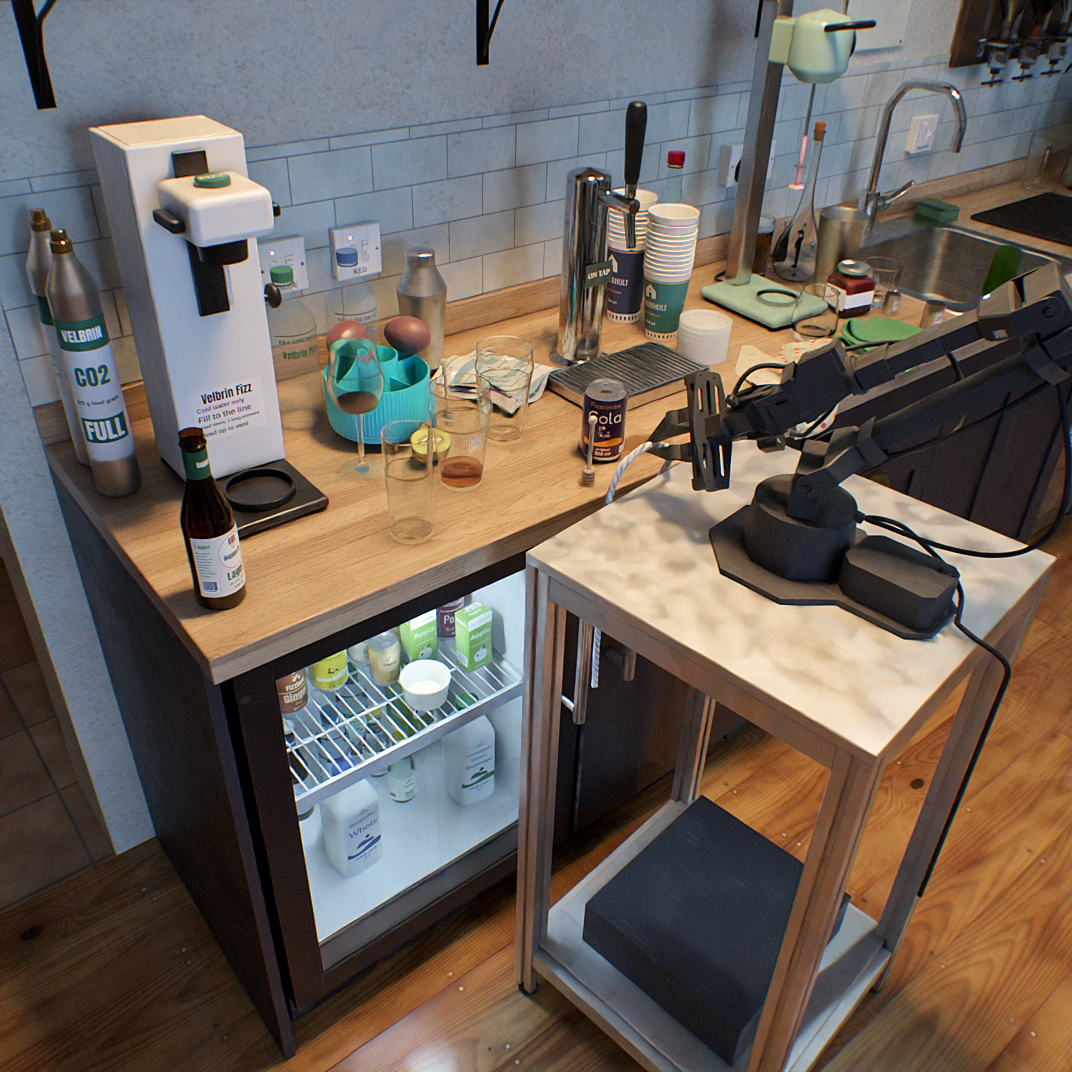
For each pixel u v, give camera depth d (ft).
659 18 6.115
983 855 6.661
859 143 7.928
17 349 4.606
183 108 4.604
